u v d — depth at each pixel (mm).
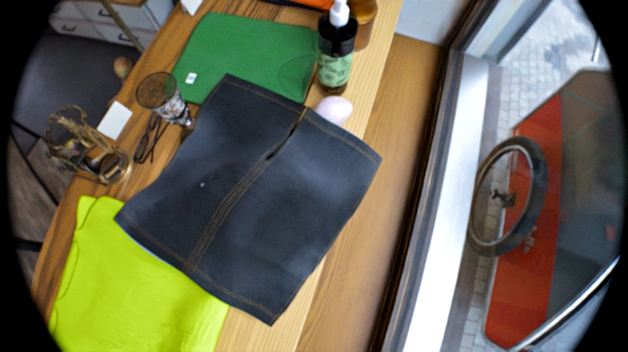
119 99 570
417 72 955
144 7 1108
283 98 554
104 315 424
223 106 541
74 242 471
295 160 504
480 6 725
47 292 446
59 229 484
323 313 728
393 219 803
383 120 898
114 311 426
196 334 395
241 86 561
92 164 464
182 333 401
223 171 457
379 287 748
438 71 959
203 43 597
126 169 511
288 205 448
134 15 1163
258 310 443
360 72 588
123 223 441
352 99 568
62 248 473
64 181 1152
